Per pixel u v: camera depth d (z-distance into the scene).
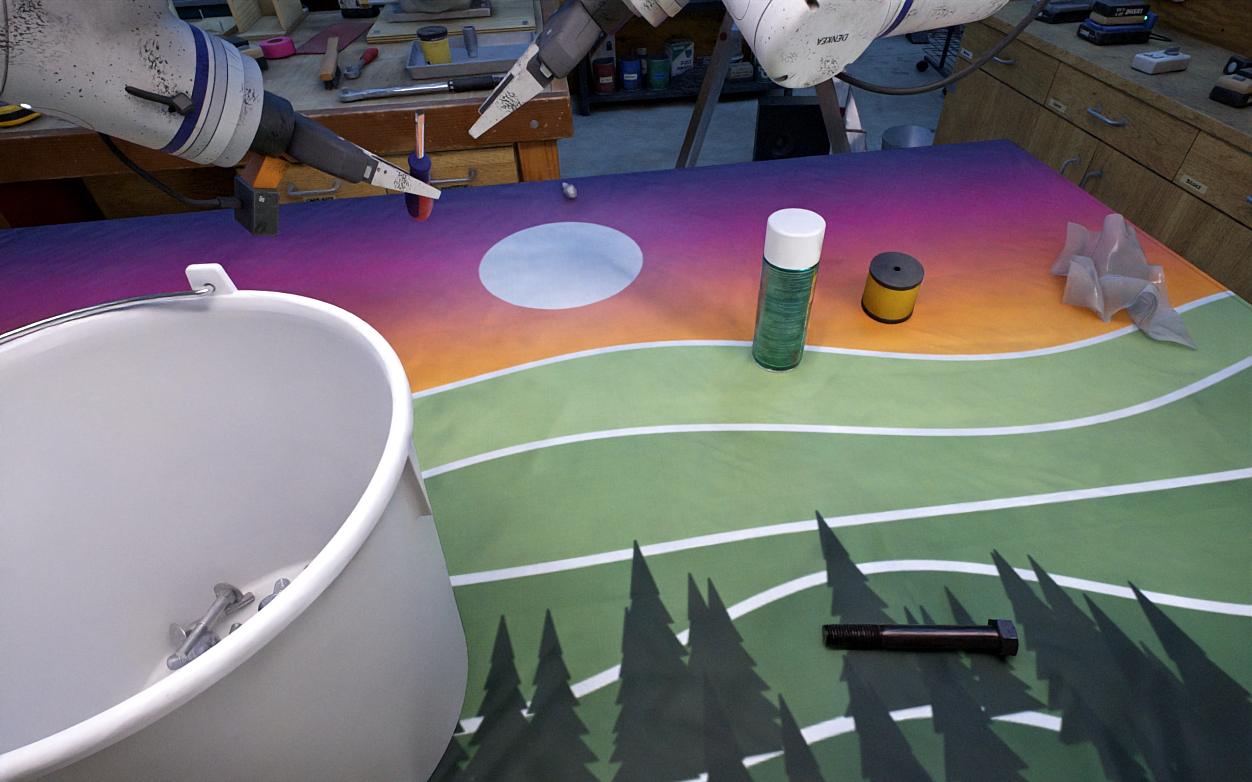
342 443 0.515
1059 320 0.860
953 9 0.525
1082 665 0.526
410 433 0.349
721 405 0.758
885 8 0.473
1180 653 0.531
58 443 0.440
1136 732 0.489
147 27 0.461
